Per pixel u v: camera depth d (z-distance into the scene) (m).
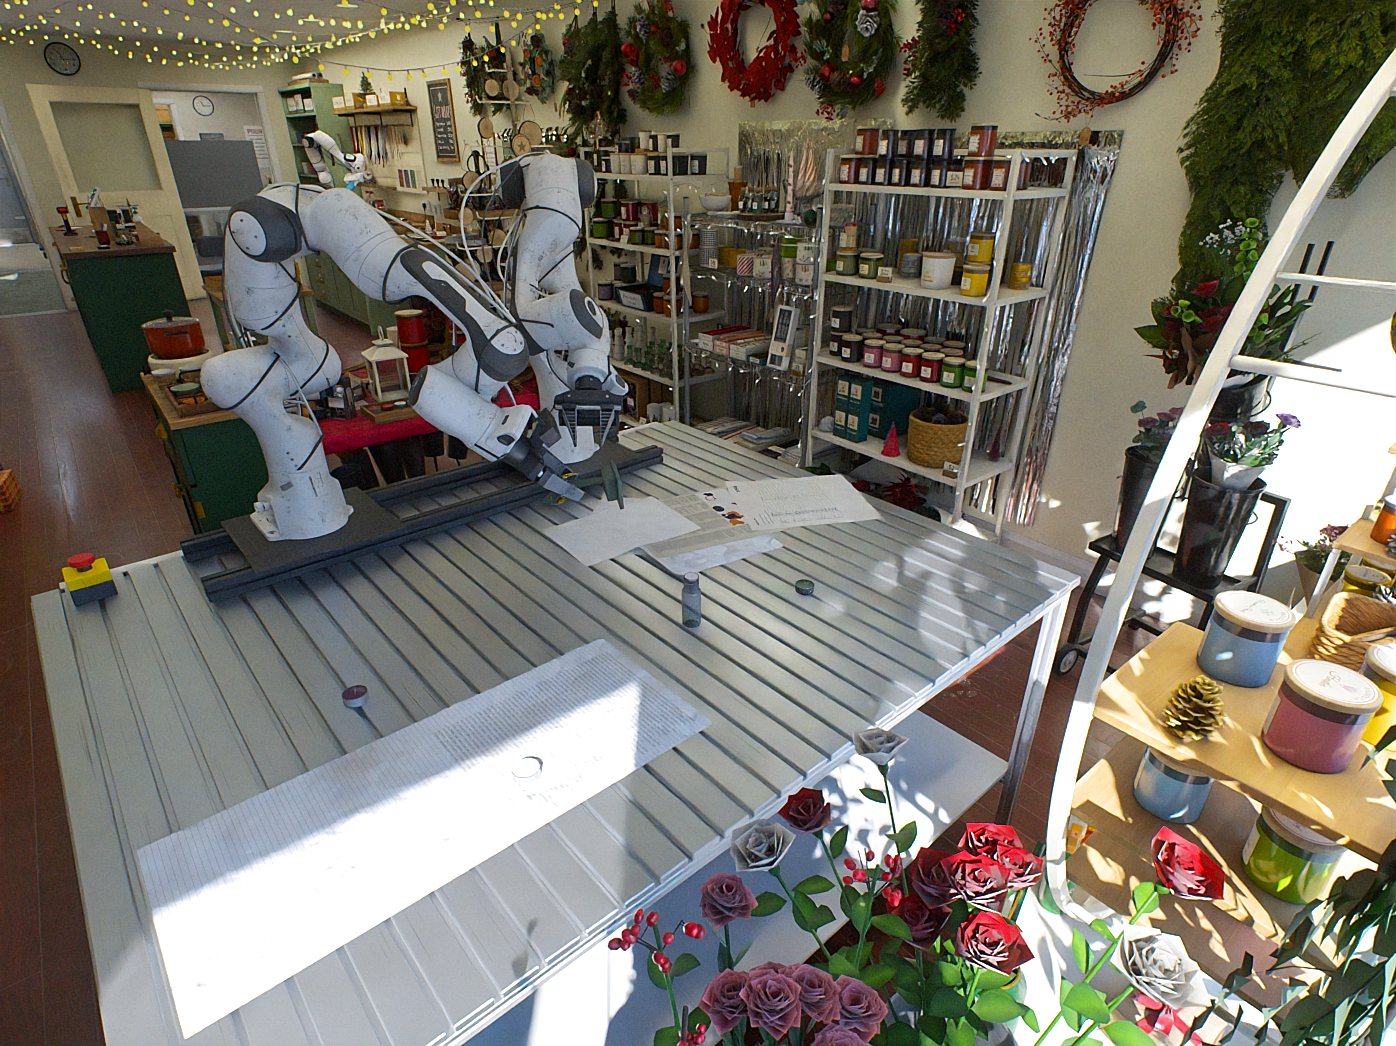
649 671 1.272
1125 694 0.797
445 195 6.511
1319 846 0.712
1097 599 2.899
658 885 0.919
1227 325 0.672
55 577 3.047
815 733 1.138
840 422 3.234
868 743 0.909
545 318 1.493
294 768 1.075
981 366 2.622
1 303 8.273
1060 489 2.948
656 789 1.040
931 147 2.580
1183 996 0.581
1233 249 2.188
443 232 6.289
